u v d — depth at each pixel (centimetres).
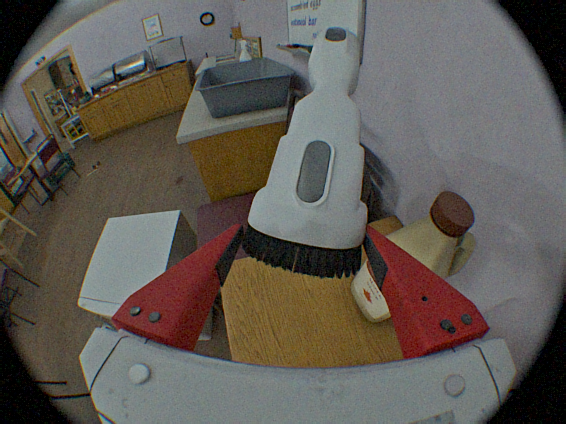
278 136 81.3
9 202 181.1
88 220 165.1
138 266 68.9
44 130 270.2
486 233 22.1
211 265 8.3
